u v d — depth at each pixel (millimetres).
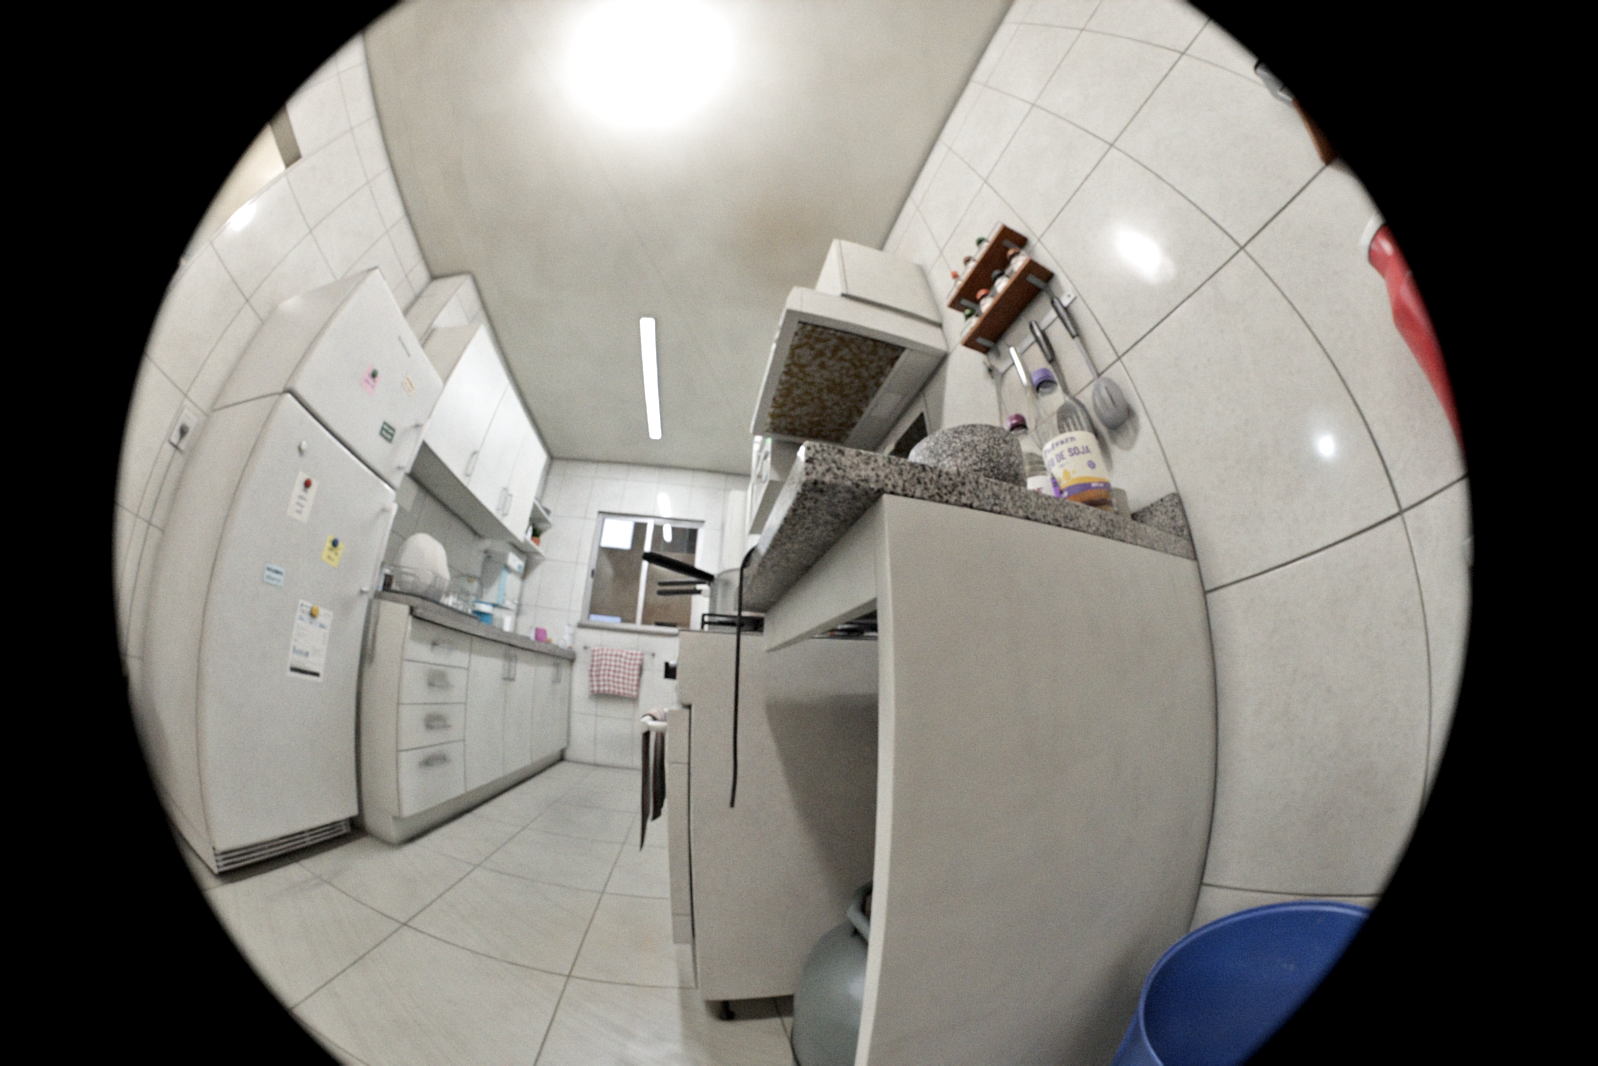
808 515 271
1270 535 238
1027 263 565
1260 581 250
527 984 364
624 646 2899
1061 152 437
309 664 504
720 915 485
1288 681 192
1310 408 163
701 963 440
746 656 645
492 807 1259
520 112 628
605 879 942
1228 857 187
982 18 354
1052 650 235
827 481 230
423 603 943
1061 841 192
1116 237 399
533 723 1927
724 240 1452
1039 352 653
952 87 673
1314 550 176
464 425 1361
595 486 3230
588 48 464
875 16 439
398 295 1045
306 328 404
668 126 876
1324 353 123
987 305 733
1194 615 311
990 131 631
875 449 1499
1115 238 402
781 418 1345
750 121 894
